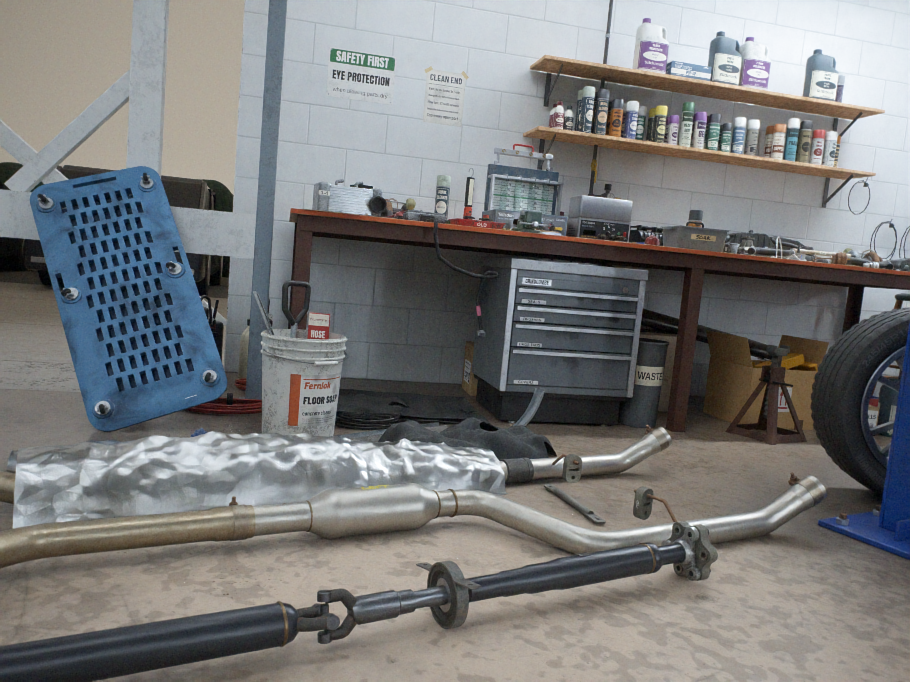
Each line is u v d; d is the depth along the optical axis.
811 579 1.773
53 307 6.254
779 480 2.681
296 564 1.596
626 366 3.290
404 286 4.052
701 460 2.880
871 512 2.317
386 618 1.306
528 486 2.326
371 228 2.965
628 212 3.599
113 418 2.520
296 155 3.841
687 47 4.248
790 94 4.138
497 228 3.104
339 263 3.958
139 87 2.894
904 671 1.370
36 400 2.879
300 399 2.582
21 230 2.864
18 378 3.257
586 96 3.914
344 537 1.772
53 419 2.618
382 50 3.872
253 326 3.104
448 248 4.041
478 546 1.792
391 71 3.893
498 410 3.268
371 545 1.738
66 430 2.490
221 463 1.841
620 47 4.159
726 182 4.408
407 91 3.926
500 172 3.584
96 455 1.739
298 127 3.826
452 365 4.169
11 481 1.699
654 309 4.405
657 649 1.368
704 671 1.305
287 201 3.859
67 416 2.677
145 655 1.092
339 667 1.214
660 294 4.402
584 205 3.553
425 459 2.130
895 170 4.659
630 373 3.293
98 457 1.735
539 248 3.133
